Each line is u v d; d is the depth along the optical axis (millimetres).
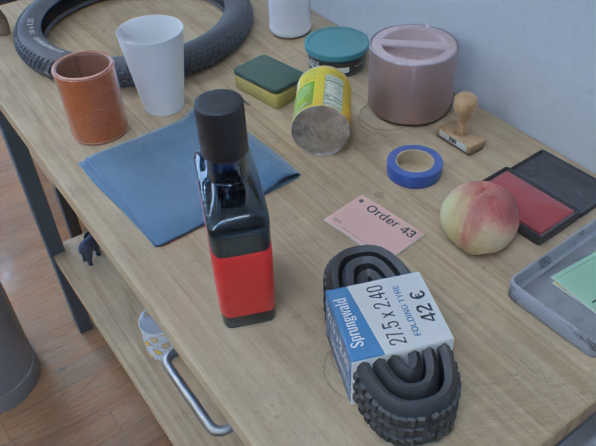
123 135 955
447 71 906
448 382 566
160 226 800
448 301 713
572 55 839
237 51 1128
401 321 610
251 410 622
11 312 1557
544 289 717
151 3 1275
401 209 824
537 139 942
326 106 858
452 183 858
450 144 920
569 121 884
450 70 911
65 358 1729
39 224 1529
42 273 1954
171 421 1265
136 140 931
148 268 760
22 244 2046
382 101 940
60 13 1250
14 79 1077
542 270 736
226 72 1078
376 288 640
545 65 879
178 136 937
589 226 760
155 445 1542
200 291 732
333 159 901
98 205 843
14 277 1945
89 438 1559
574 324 681
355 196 844
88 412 1610
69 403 1630
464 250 745
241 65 1028
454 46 919
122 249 783
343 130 880
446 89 927
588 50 818
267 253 620
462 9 956
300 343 677
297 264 759
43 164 928
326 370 653
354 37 1072
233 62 1101
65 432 1572
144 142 926
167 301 723
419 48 923
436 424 566
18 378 1604
